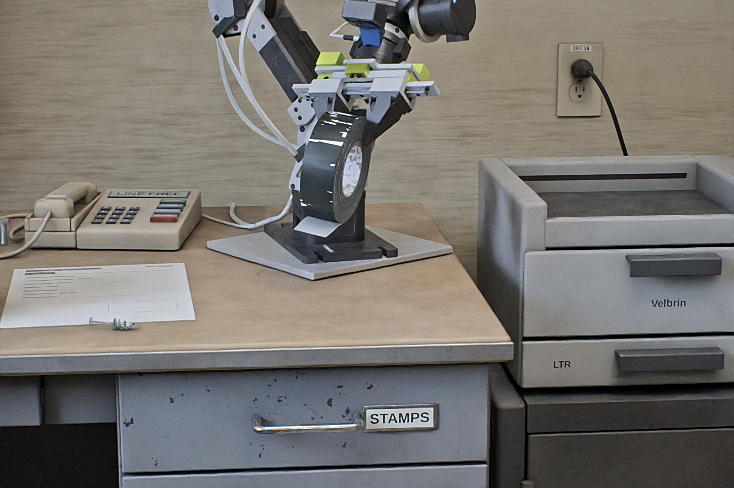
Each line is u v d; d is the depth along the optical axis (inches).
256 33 79.76
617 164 90.41
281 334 65.75
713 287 79.30
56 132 94.25
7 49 92.88
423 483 67.33
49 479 94.08
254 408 65.85
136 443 65.70
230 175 95.84
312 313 69.07
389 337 65.29
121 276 75.64
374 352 64.89
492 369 84.50
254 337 65.30
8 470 93.71
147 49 93.66
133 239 81.11
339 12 94.25
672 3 96.06
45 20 92.72
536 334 78.97
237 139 95.39
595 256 78.34
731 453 80.37
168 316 68.39
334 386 65.97
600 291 78.78
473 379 66.48
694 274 77.97
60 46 93.14
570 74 96.24
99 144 94.66
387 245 78.91
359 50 74.28
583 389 81.05
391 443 66.78
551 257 78.13
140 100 94.30
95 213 83.76
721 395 80.08
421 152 96.65
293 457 66.50
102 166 94.97
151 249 81.69
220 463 66.25
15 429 93.18
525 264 78.13
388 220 89.04
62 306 70.08
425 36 74.63
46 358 63.62
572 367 79.54
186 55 93.96
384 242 79.60
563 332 79.08
